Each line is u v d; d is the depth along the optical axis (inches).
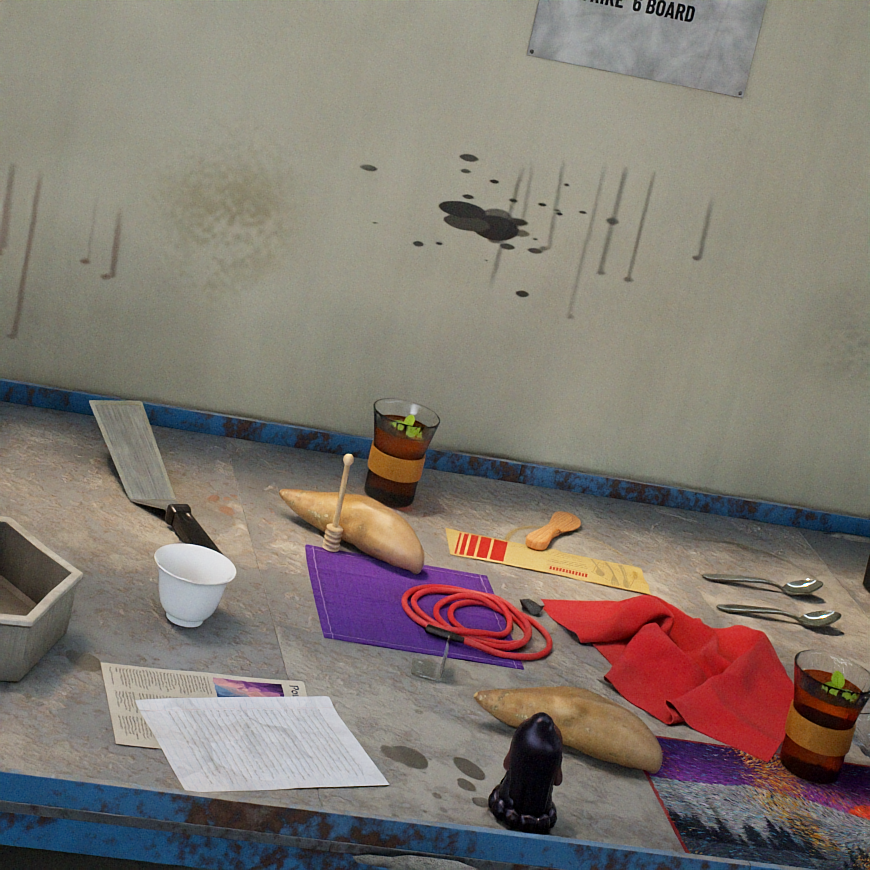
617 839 81.17
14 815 78.92
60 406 108.47
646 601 98.11
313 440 110.92
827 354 116.59
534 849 77.92
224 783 78.61
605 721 85.91
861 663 101.37
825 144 113.63
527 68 110.21
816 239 114.86
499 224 111.93
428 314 112.65
